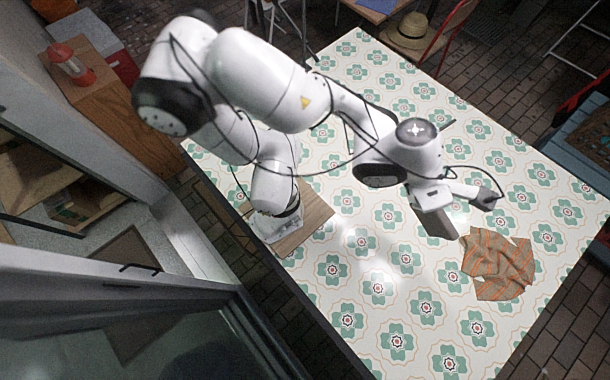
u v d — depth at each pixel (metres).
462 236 0.962
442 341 0.843
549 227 0.985
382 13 1.436
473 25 2.471
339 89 0.479
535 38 2.405
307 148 1.127
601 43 2.373
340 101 0.498
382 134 0.524
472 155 1.107
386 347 0.838
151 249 1.687
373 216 1.007
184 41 0.372
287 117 0.396
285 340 1.483
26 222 1.368
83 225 1.660
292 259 0.947
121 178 1.467
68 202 1.528
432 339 0.846
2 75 0.849
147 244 1.700
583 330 1.489
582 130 1.236
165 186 1.822
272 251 0.959
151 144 1.573
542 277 0.916
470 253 0.922
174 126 0.378
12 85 0.883
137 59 2.344
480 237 0.956
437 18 2.522
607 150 1.206
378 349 0.836
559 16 2.519
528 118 2.060
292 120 0.402
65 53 1.043
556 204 1.020
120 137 1.404
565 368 1.420
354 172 0.538
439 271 0.927
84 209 1.600
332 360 1.443
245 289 1.589
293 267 0.936
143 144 1.535
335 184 1.061
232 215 1.016
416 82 1.266
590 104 1.409
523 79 2.216
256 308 1.545
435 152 0.455
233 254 1.671
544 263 0.934
